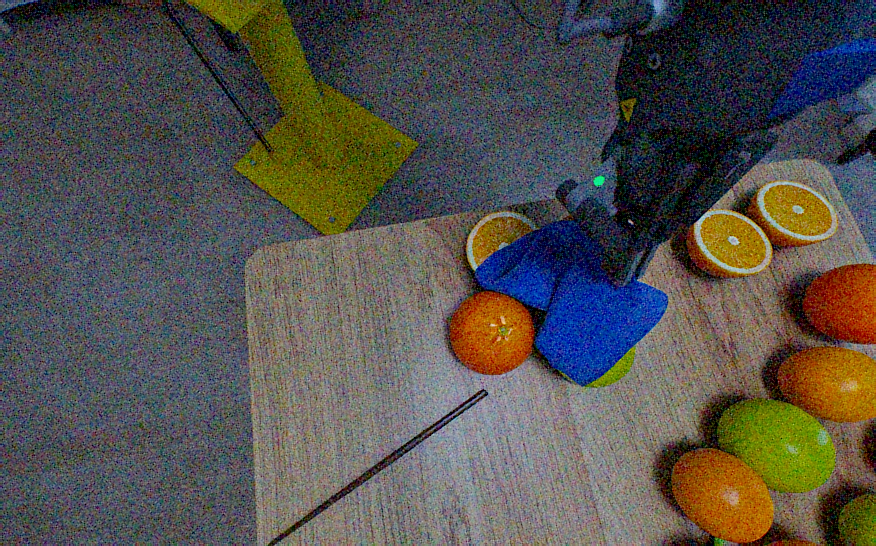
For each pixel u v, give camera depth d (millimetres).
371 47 1367
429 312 384
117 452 995
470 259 367
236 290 1117
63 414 1016
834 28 115
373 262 397
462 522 334
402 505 337
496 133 1283
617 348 296
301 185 1200
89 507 960
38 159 1216
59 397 1027
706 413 364
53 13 1373
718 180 210
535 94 1329
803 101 124
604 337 289
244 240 1160
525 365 372
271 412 355
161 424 1015
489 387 366
